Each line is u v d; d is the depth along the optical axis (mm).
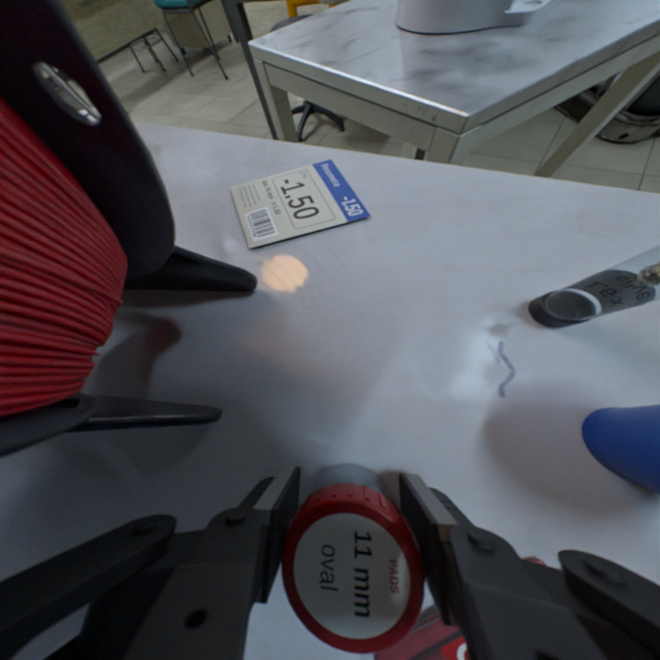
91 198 56
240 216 163
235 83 2126
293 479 80
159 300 145
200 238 164
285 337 124
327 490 72
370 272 134
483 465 91
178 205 182
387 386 107
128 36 2062
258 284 141
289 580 60
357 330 120
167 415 84
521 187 146
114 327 141
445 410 100
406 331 117
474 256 130
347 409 105
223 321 133
